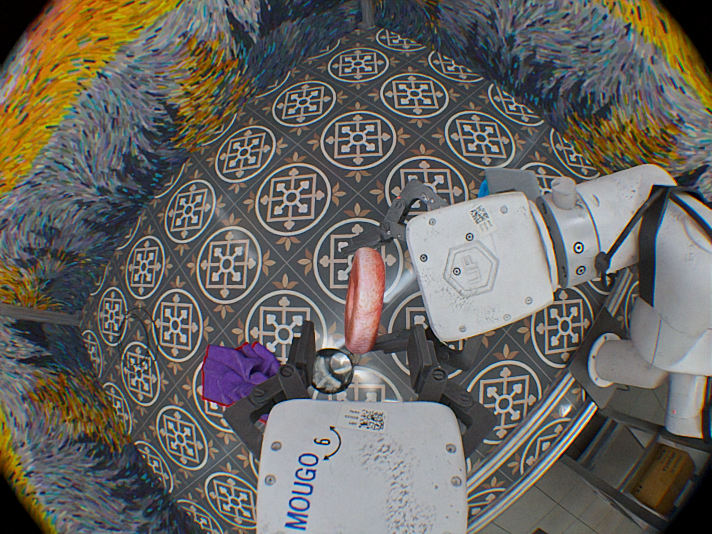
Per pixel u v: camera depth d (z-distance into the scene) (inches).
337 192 25.86
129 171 23.76
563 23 13.04
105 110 16.52
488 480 18.82
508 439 19.06
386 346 9.50
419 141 25.93
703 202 3.19
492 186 22.89
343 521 3.24
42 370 17.11
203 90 24.10
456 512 3.35
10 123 7.95
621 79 12.57
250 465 21.75
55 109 11.67
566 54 15.62
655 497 12.57
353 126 27.21
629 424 27.42
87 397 21.67
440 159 25.27
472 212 7.60
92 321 27.55
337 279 24.25
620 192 5.32
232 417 5.45
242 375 23.34
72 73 10.90
